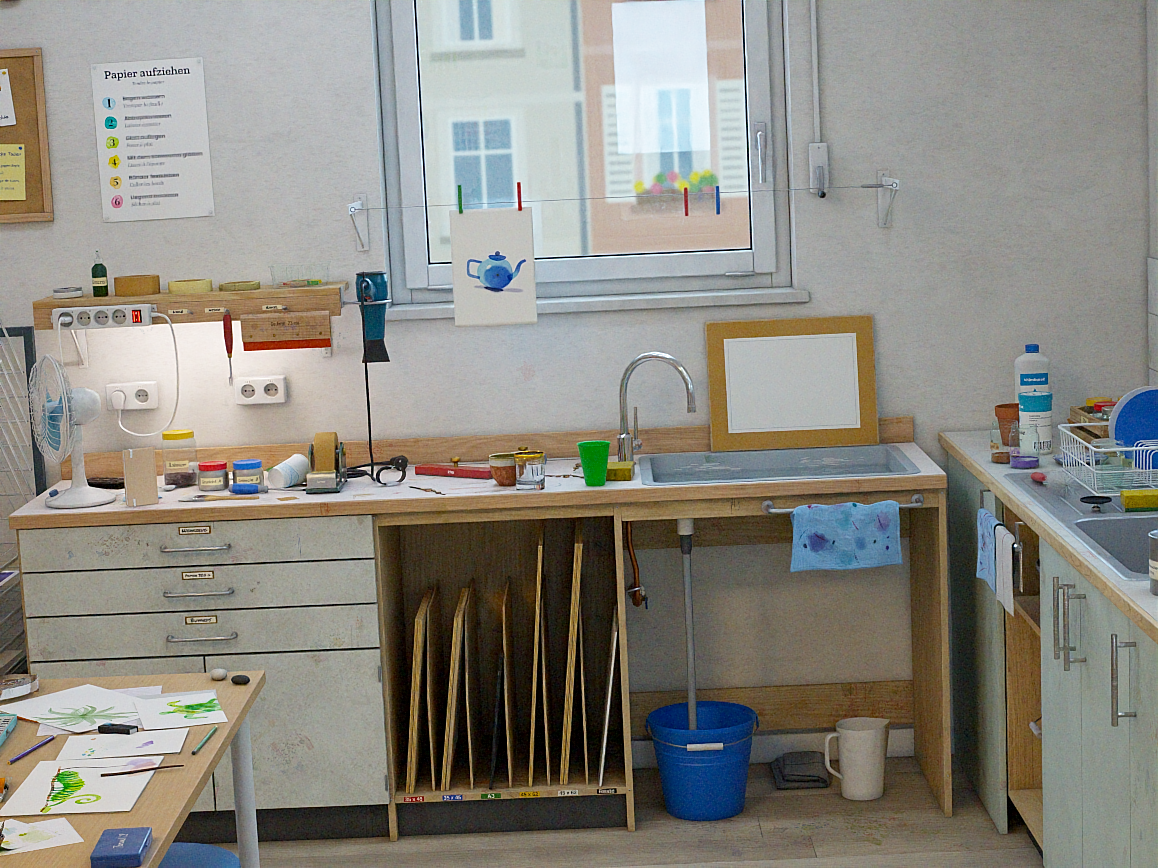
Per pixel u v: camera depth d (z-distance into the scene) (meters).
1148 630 3.637
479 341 5.843
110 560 5.349
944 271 5.812
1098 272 5.810
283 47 5.736
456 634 5.420
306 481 5.608
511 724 5.614
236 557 5.347
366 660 5.381
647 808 5.642
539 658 5.816
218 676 4.161
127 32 5.732
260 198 5.792
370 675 5.387
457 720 5.662
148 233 5.806
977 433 5.814
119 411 5.806
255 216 5.799
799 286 5.819
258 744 5.412
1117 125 5.756
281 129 5.766
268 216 5.798
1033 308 5.825
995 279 5.814
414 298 5.968
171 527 5.337
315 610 5.364
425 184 5.931
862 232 5.798
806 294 5.802
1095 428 5.359
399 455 5.784
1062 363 5.845
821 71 5.740
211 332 5.842
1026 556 5.188
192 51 5.739
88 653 5.382
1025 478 5.089
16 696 4.076
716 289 5.962
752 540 5.881
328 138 5.769
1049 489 4.848
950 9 5.716
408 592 5.914
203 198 5.791
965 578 5.672
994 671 5.293
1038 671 5.227
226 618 5.368
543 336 5.840
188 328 5.841
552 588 5.911
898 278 5.815
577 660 5.939
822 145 5.731
